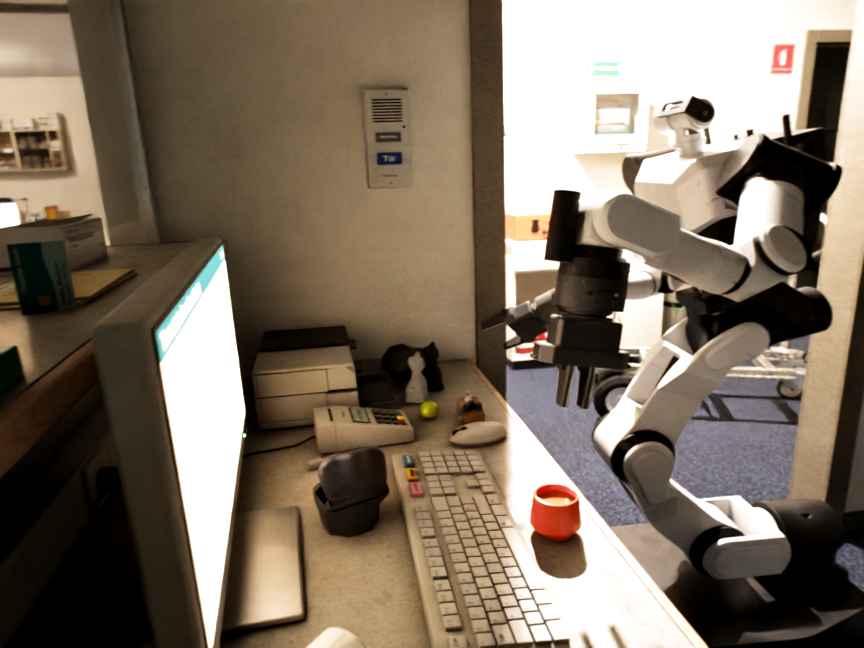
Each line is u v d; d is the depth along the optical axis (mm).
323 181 1369
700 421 2732
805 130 1152
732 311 1290
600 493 2173
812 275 5897
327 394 1149
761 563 1385
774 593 1424
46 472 833
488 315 1509
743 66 3688
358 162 1372
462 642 591
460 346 1531
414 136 1378
